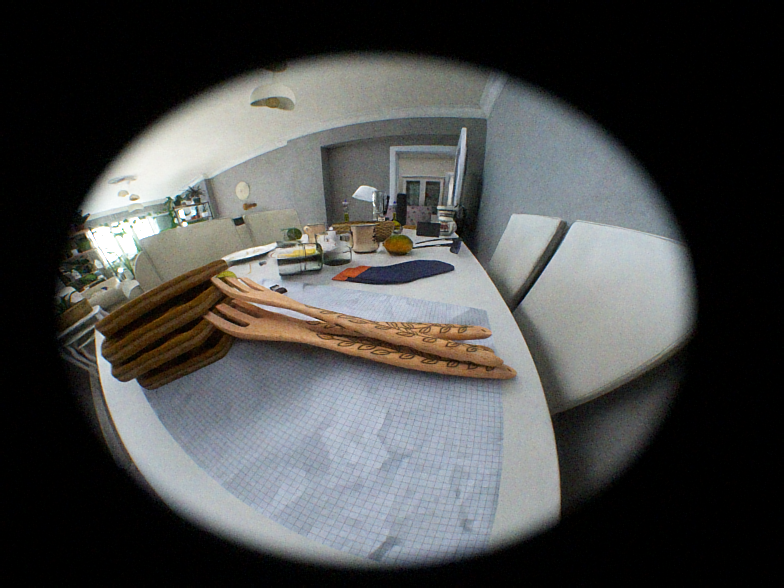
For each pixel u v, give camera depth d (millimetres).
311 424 101
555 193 461
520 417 96
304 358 157
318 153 1850
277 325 148
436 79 541
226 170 2345
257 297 146
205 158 1636
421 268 346
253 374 136
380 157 1892
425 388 129
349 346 134
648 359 107
